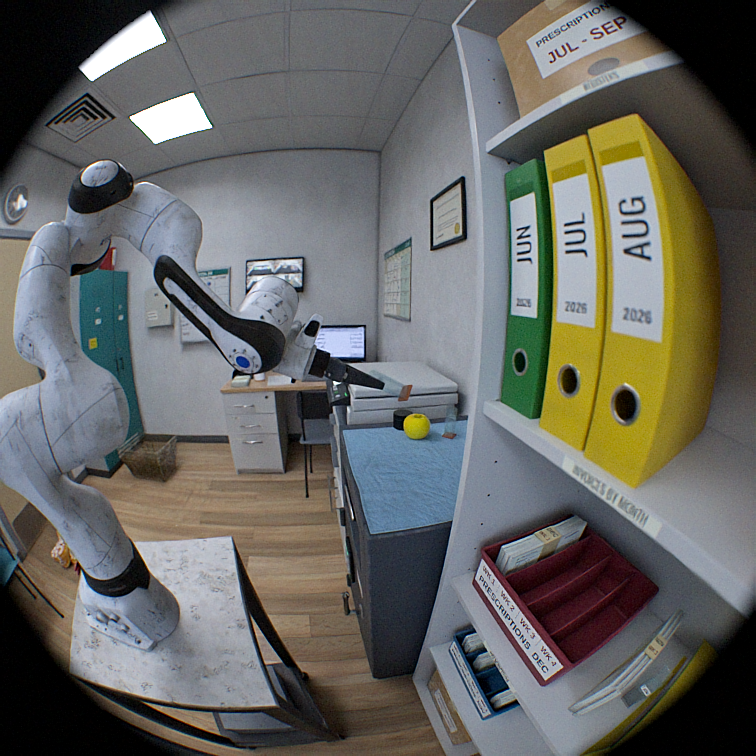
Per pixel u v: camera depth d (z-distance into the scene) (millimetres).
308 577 1314
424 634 647
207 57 616
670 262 129
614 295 193
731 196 101
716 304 186
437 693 542
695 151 93
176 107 992
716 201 145
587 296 229
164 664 165
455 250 1200
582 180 197
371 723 501
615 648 217
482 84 283
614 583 339
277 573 1308
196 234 365
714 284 176
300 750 304
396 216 2031
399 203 1935
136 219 294
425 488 652
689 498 135
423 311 1634
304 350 542
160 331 2348
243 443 2166
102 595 169
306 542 1585
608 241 187
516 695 210
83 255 252
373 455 803
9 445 87
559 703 157
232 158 2085
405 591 560
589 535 435
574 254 236
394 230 2106
